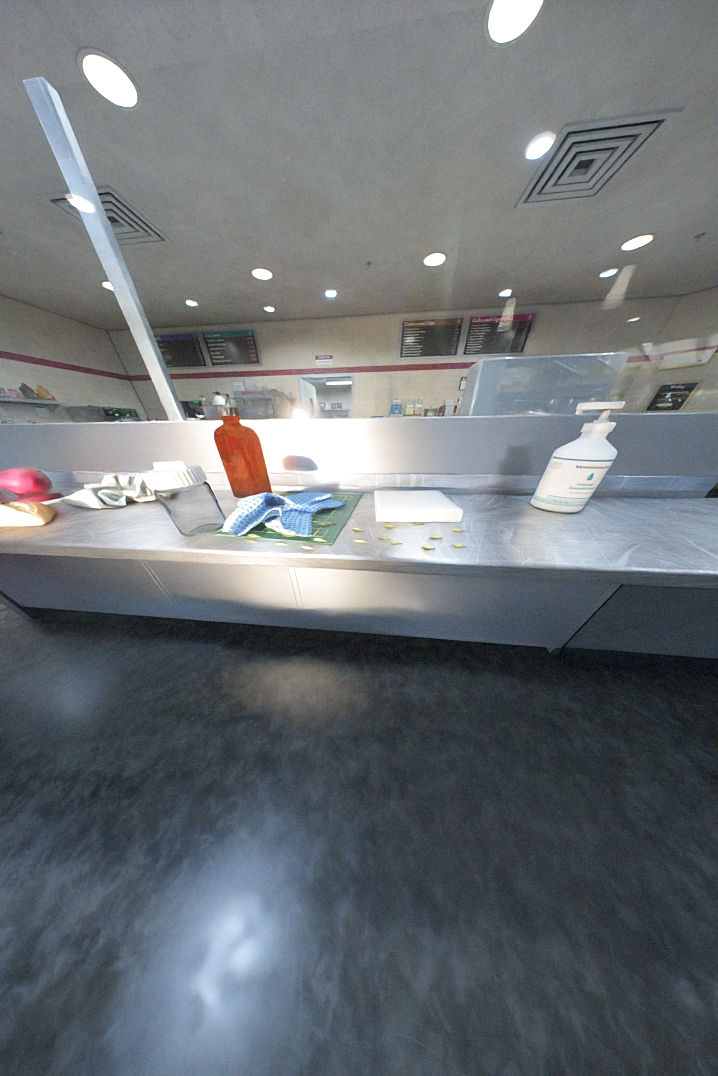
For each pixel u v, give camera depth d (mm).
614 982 369
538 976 374
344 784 577
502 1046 332
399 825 517
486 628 788
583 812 531
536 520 361
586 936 403
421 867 468
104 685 807
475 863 471
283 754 631
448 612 760
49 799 560
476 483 503
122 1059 328
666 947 394
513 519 365
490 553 271
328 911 426
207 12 988
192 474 280
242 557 286
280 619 885
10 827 521
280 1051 331
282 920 419
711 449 422
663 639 757
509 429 437
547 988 366
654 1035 337
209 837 505
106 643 965
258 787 574
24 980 376
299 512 394
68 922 420
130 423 505
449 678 815
